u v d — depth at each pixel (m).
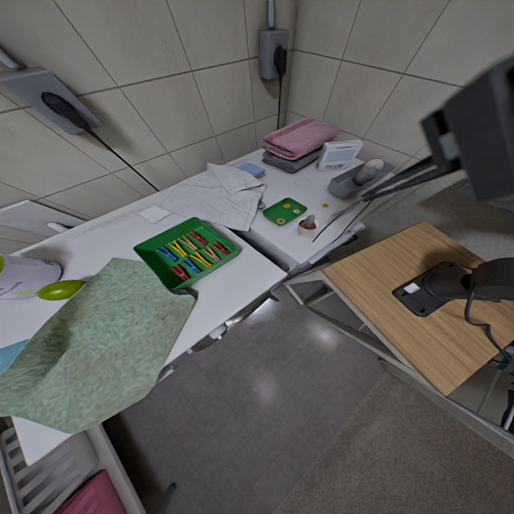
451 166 0.103
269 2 0.315
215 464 0.822
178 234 0.344
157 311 0.282
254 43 0.358
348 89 0.407
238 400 0.941
